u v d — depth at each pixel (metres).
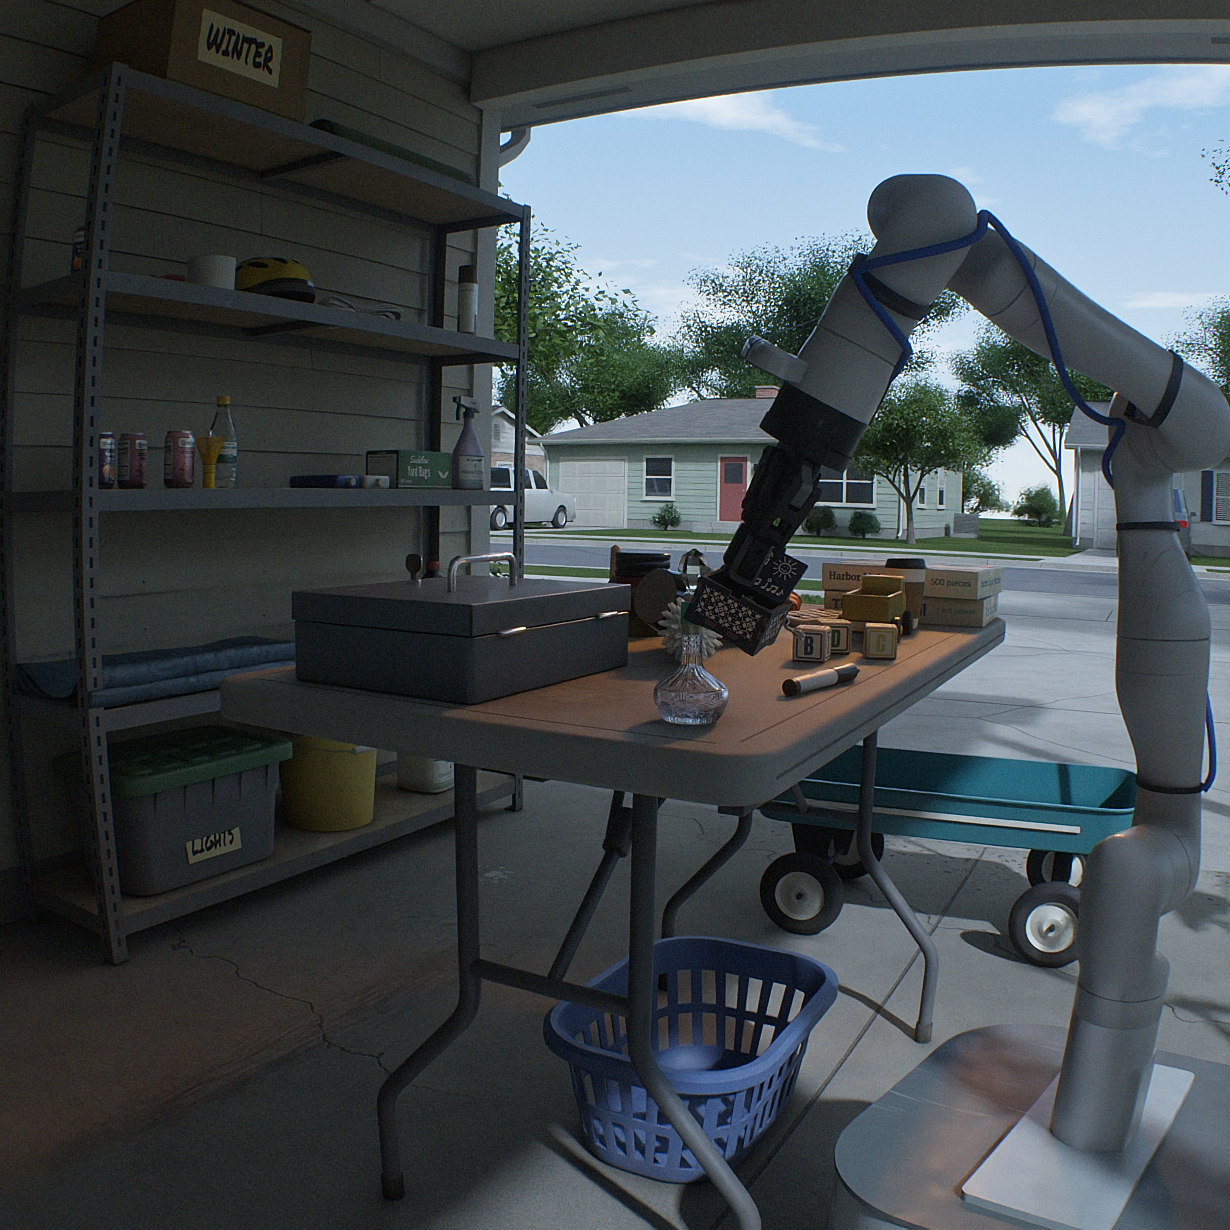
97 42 2.009
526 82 3.196
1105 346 0.815
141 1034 1.695
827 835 2.310
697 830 3.069
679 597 1.263
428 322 3.245
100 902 1.951
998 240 0.799
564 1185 1.360
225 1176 1.311
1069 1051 0.944
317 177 2.656
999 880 2.598
